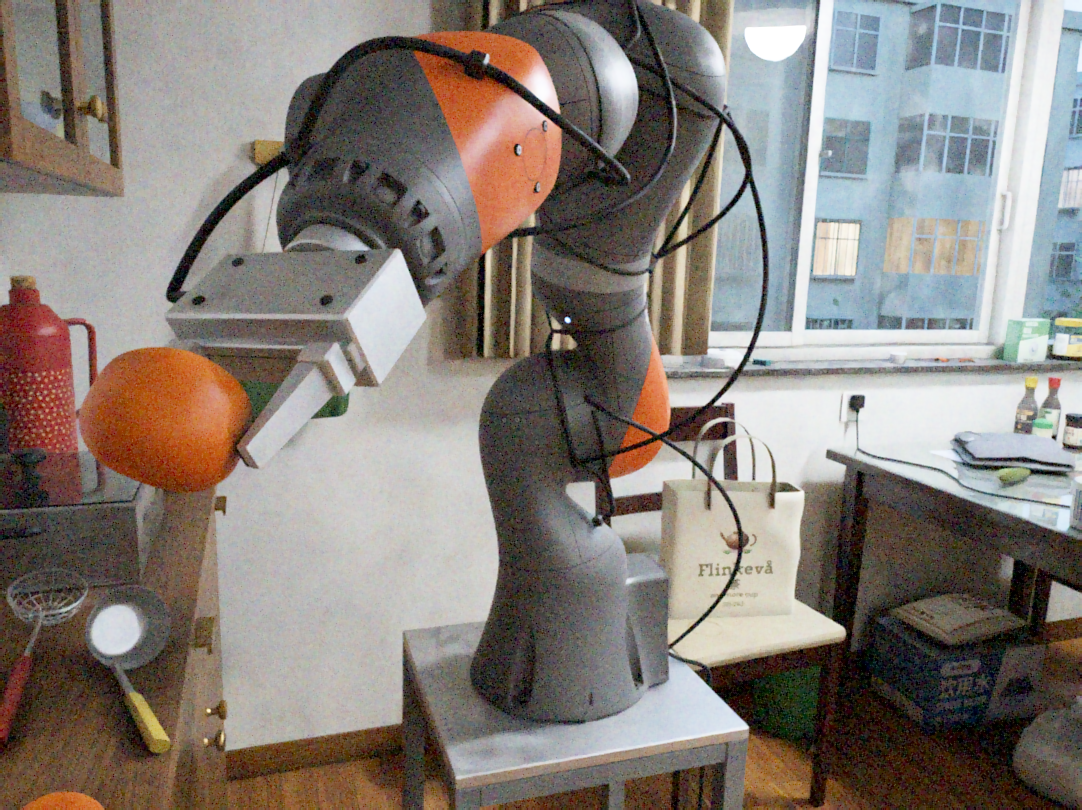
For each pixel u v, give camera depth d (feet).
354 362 1.185
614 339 3.075
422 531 6.577
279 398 1.110
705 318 6.640
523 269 6.099
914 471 6.789
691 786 6.535
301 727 6.543
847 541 7.480
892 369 7.705
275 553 6.225
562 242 2.894
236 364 1.278
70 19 3.531
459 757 3.066
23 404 4.459
